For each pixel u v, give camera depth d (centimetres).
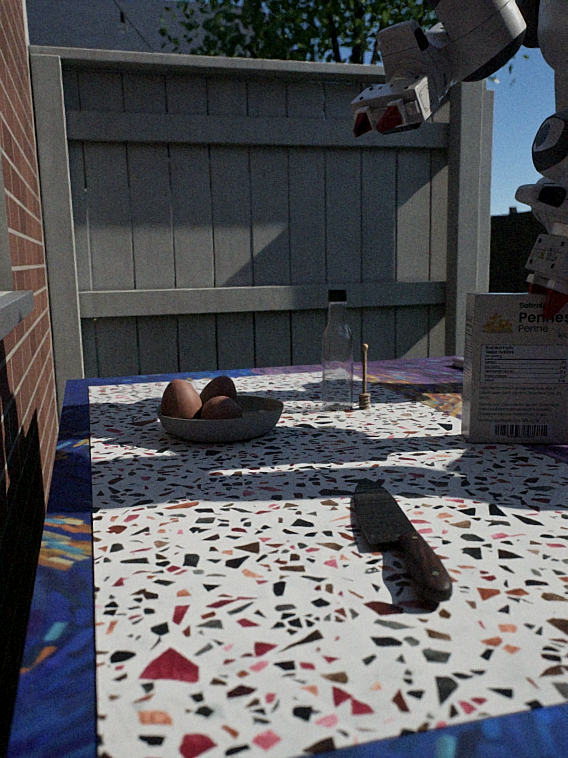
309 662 45.9
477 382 96.2
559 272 90.2
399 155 278.2
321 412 119.4
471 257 278.7
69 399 136.3
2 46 142.0
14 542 104.8
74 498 79.2
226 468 88.5
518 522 69.0
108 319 258.8
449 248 282.4
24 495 122.6
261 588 56.2
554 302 93.0
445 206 286.6
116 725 40.3
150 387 146.4
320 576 58.1
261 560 61.4
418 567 55.1
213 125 254.2
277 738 38.8
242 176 263.6
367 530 65.7
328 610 52.5
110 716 41.1
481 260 299.3
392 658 46.2
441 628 49.8
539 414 96.5
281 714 40.8
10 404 110.6
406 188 281.0
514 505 73.6
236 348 273.0
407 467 87.4
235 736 39.1
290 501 76.1
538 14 112.7
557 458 90.7
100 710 41.6
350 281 280.9
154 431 108.6
